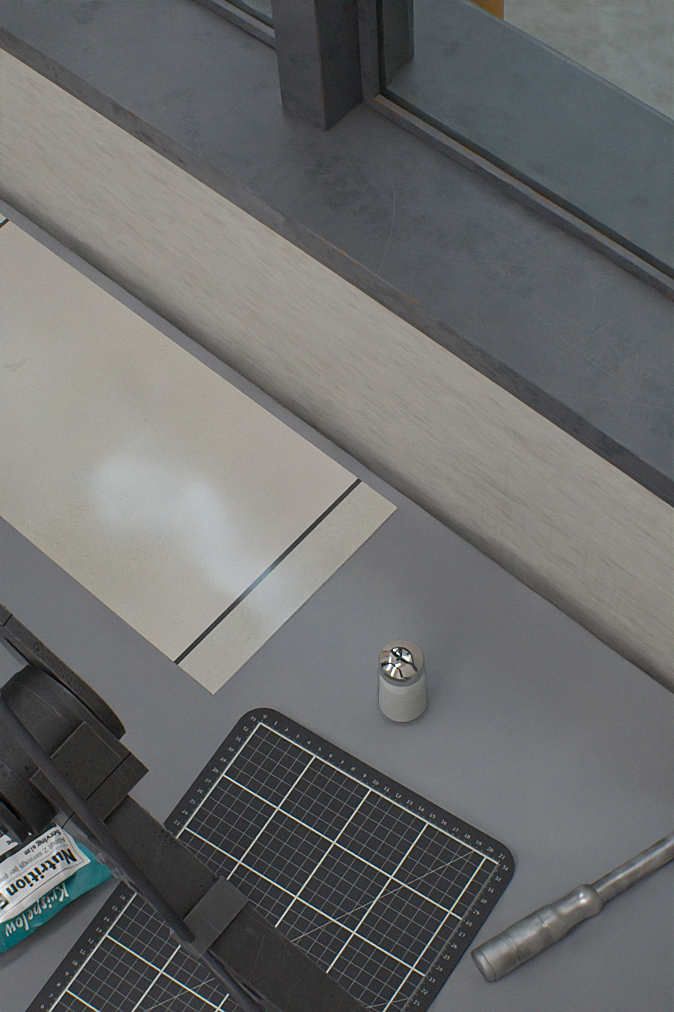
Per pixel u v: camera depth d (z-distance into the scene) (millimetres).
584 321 1166
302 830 1292
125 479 1451
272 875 1275
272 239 1321
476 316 1172
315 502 1432
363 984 1232
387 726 1334
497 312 1172
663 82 2620
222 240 1386
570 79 1274
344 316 1328
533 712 1333
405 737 1328
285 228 1236
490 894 1260
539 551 1379
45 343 1523
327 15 1163
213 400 1486
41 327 1532
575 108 1260
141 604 1393
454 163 1238
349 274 1217
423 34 1303
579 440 1179
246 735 1332
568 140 1245
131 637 1381
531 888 1264
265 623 1380
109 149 1414
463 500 1413
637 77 2627
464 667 1355
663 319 1164
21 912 1234
